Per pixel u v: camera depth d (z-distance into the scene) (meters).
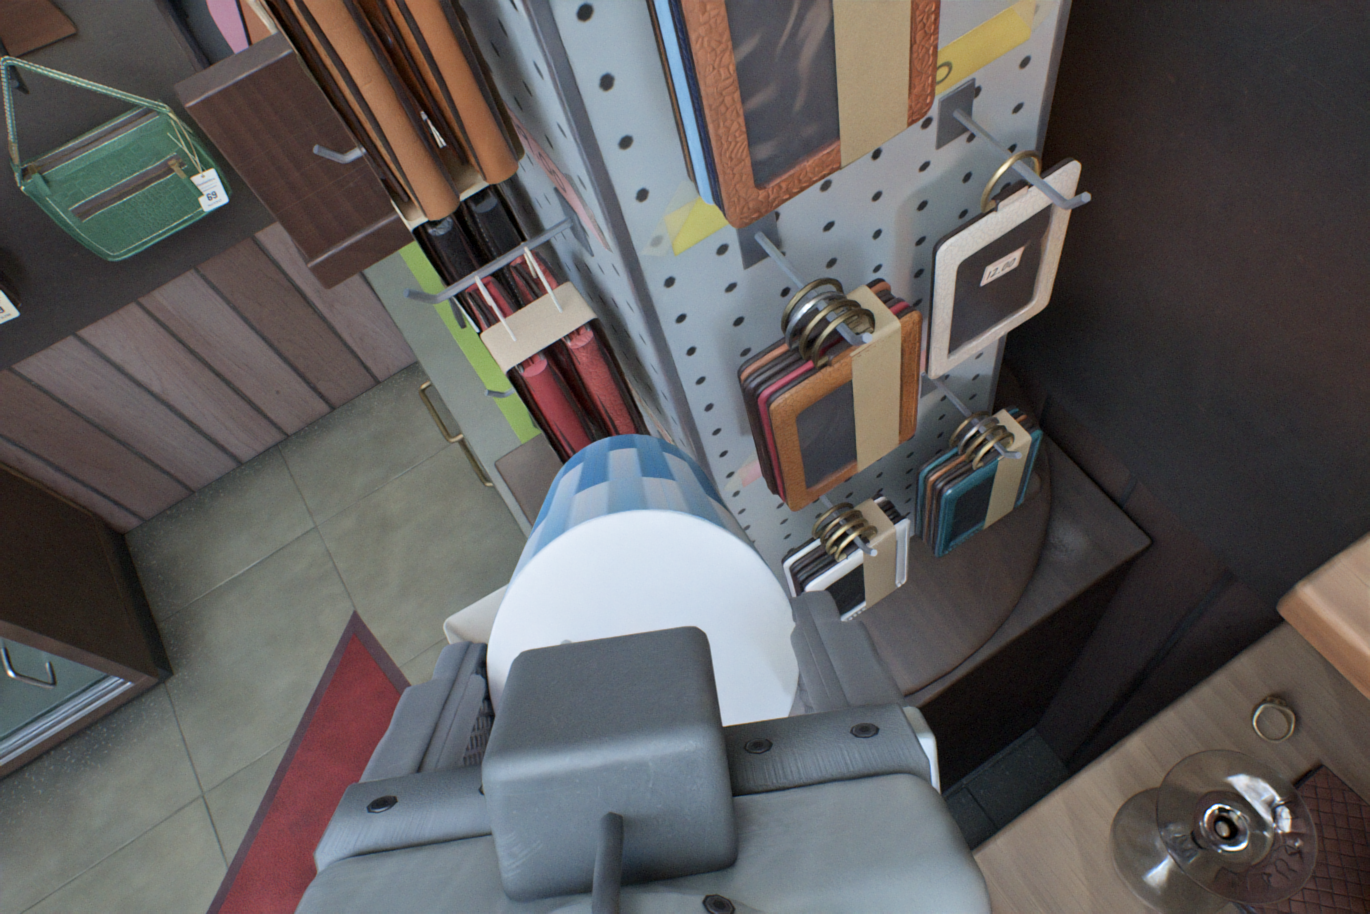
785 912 0.129
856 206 0.429
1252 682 0.659
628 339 0.488
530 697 0.145
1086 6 0.552
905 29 0.275
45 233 1.400
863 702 0.194
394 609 1.744
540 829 0.131
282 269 1.655
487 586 1.738
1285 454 0.621
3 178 1.324
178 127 1.290
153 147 1.284
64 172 1.255
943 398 0.637
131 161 1.282
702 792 0.132
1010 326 0.509
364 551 1.804
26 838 1.655
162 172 1.306
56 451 1.674
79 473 1.732
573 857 0.132
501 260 0.413
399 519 1.824
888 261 0.477
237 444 1.881
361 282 1.762
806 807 0.147
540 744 0.132
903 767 0.157
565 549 0.239
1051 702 1.349
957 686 0.859
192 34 0.826
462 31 0.298
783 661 0.248
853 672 0.207
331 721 1.662
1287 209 0.510
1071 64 0.588
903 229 0.463
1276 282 0.545
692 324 0.425
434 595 1.745
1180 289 0.618
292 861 1.568
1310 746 0.638
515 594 0.239
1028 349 0.829
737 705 0.248
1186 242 0.589
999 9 0.386
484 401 1.418
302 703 1.689
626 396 0.481
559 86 0.298
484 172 0.339
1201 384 0.654
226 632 1.770
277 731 1.673
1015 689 1.066
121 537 1.878
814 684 0.207
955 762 1.244
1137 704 1.083
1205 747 0.646
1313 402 0.573
